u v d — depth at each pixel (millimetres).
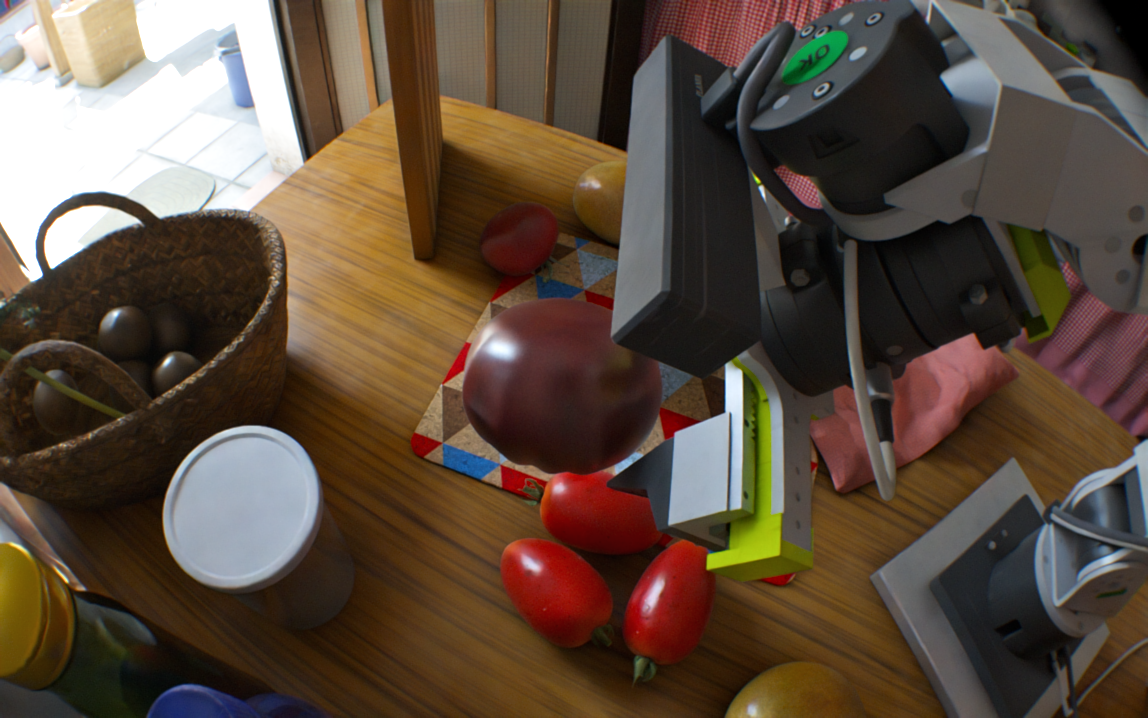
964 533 422
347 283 549
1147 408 1313
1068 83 127
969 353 474
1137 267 116
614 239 563
